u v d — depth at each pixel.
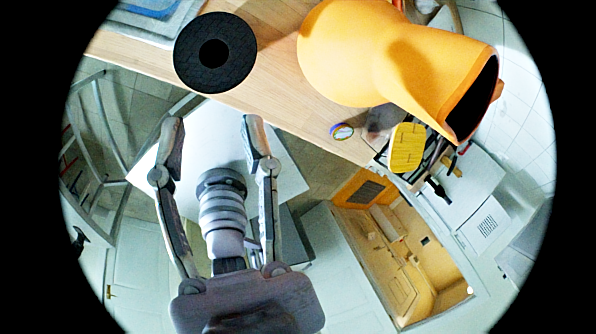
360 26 0.108
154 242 1.264
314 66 0.157
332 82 0.160
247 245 0.596
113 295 0.457
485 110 0.087
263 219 0.068
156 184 0.053
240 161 0.561
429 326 0.813
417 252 2.985
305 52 0.154
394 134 0.264
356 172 2.208
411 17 0.219
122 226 1.051
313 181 1.979
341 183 2.247
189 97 0.781
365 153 0.463
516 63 0.151
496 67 0.056
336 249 1.905
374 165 0.608
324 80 0.164
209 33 0.099
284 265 0.057
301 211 2.361
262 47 0.202
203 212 0.429
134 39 0.103
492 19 0.126
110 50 0.086
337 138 0.355
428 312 1.573
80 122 0.442
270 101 0.267
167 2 0.097
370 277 1.566
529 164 0.306
